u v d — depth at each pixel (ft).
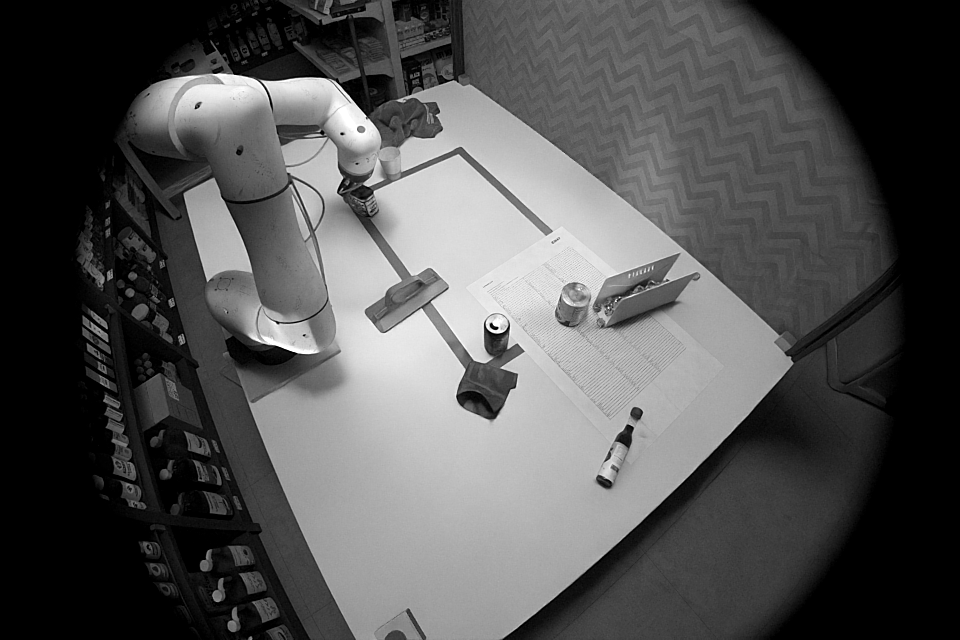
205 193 4.163
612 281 3.047
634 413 2.784
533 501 2.565
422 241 3.734
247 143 1.464
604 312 3.294
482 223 3.856
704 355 3.115
